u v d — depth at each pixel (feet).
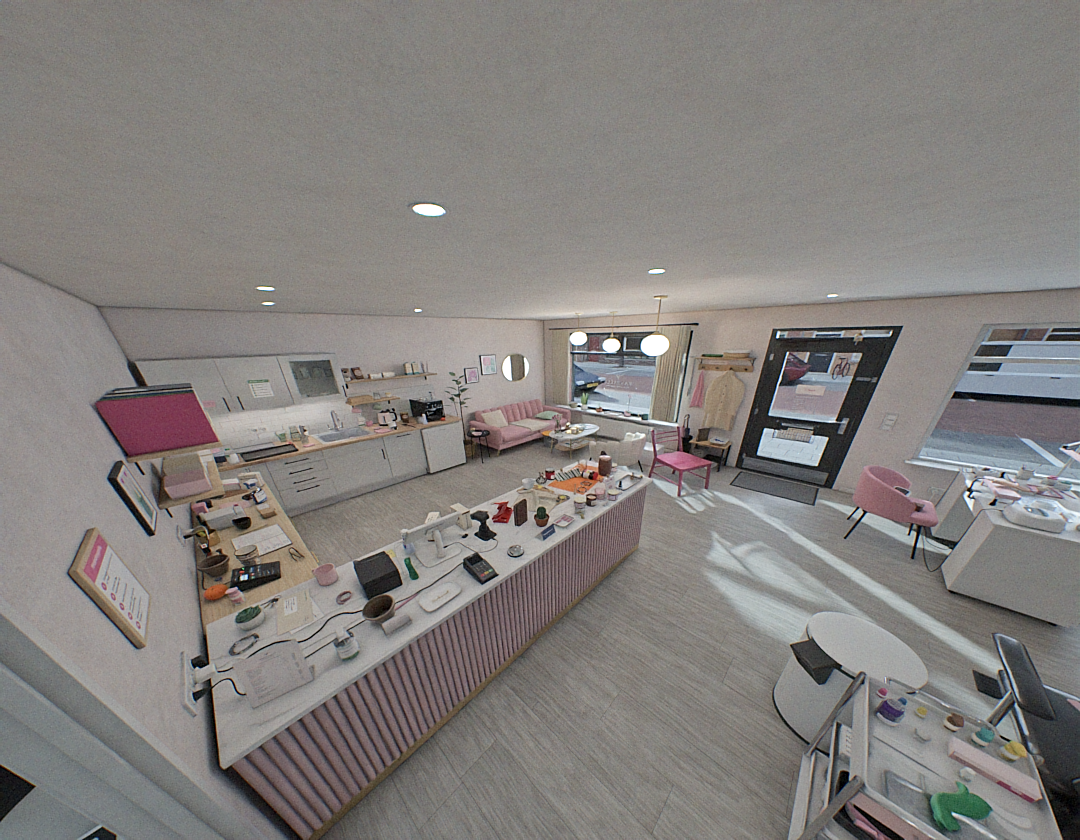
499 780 4.388
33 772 1.805
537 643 6.334
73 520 2.594
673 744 4.742
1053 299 7.974
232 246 3.197
